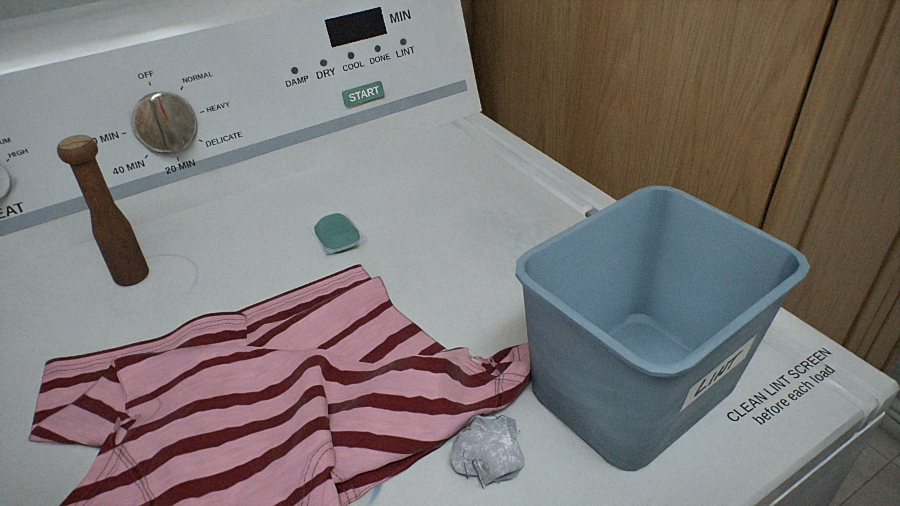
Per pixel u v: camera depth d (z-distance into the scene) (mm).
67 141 522
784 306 851
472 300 572
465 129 815
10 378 516
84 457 458
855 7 565
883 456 1488
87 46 617
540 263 438
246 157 711
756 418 468
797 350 518
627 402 387
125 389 494
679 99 754
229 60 682
